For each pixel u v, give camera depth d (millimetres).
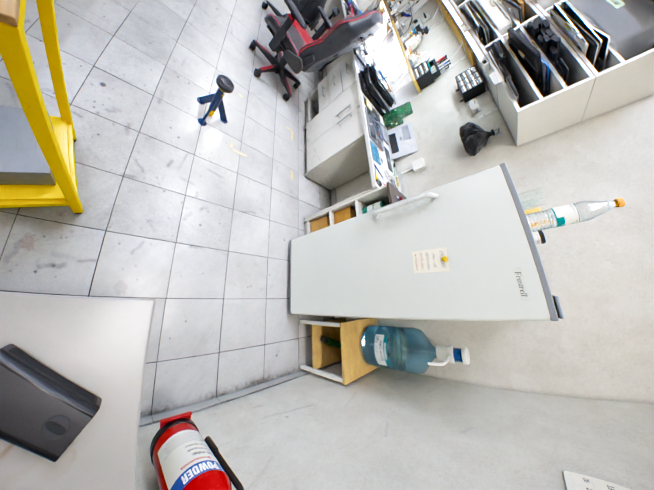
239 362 1127
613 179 795
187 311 1007
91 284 771
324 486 487
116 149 934
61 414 150
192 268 1074
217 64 1515
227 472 429
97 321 207
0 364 131
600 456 431
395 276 910
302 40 1783
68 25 846
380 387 1110
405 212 935
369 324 1440
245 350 1170
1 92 645
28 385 140
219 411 876
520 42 852
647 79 652
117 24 1028
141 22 1135
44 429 138
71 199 665
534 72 862
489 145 1224
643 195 711
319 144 1859
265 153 1669
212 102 1263
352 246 1123
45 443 136
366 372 1285
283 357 1338
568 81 857
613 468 388
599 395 697
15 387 134
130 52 1060
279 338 1353
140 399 216
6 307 158
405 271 881
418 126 1620
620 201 550
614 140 804
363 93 1599
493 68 992
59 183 560
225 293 1170
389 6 1922
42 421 139
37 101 315
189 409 863
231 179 1379
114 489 173
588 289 806
